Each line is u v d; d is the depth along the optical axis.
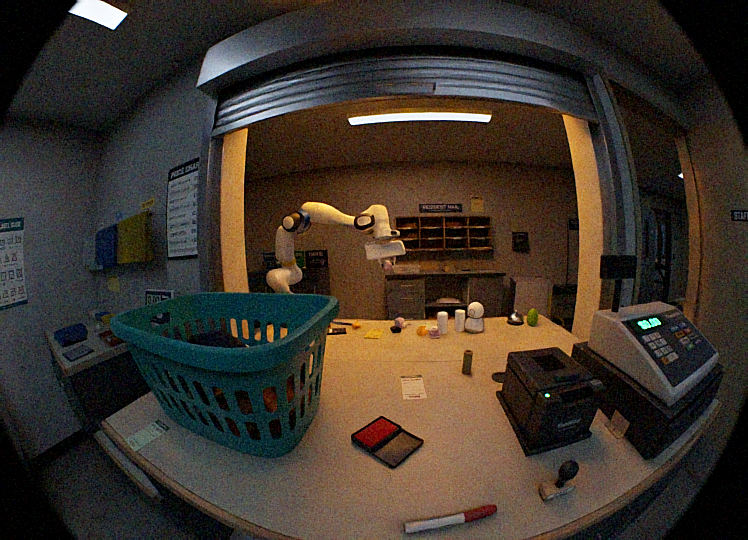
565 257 2.952
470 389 0.562
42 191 0.469
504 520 0.184
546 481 0.226
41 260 0.543
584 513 0.124
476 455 0.338
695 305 0.491
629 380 0.271
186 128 0.794
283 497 0.260
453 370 0.673
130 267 0.953
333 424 0.465
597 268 0.637
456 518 0.202
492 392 0.531
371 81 0.605
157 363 0.309
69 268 0.829
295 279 1.430
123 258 0.797
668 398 0.146
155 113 0.823
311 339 0.361
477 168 3.032
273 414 0.322
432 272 3.016
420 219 3.241
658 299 3.070
